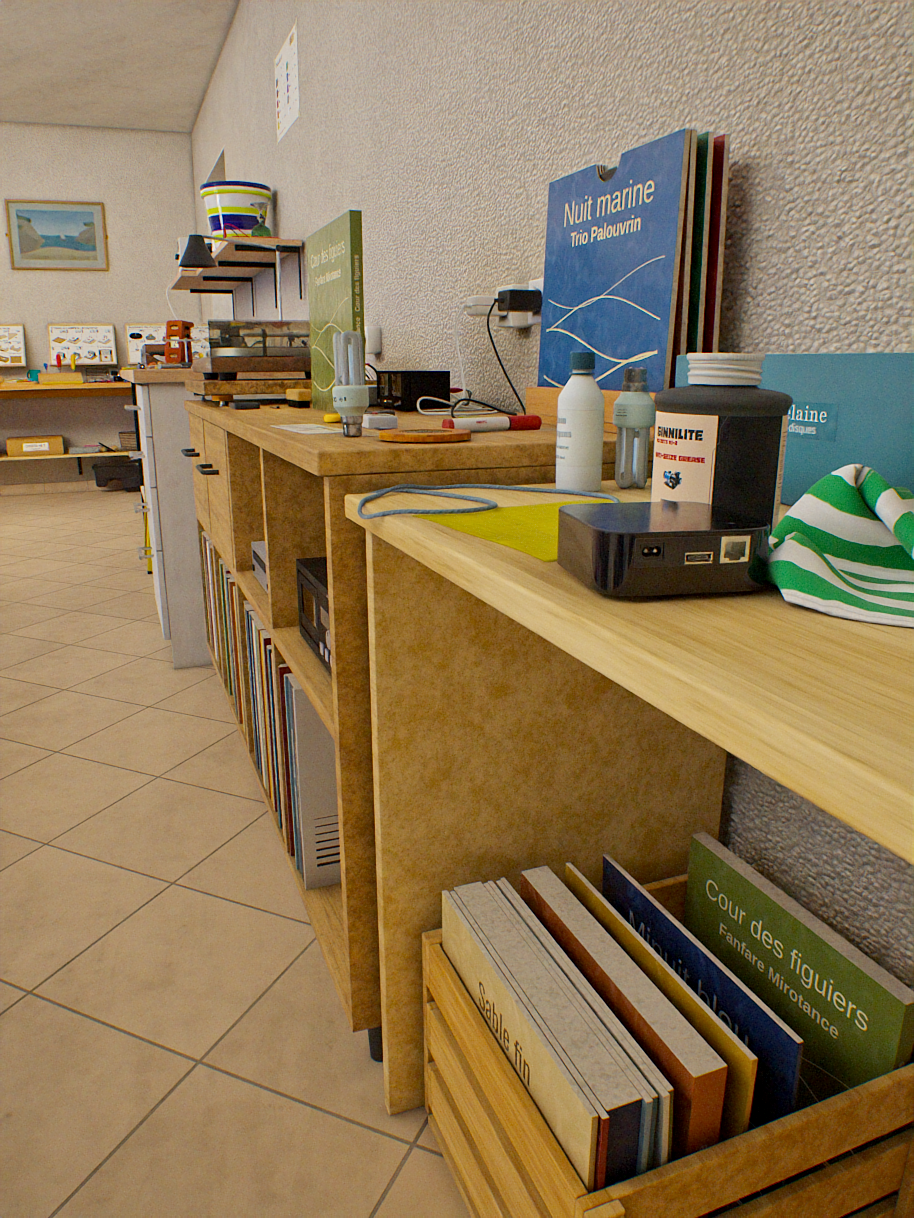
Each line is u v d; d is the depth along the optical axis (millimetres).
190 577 2498
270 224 3562
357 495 817
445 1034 908
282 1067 1084
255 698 1582
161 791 1807
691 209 924
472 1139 876
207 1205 893
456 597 872
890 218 786
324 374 1559
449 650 884
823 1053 832
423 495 815
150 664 2588
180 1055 1101
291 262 3245
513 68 1443
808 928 839
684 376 872
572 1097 651
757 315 967
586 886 915
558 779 976
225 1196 904
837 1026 811
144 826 1667
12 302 5837
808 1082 856
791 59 873
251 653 1570
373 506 752
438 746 908
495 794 950
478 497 773
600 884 1039
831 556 498
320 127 2665
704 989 813
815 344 891
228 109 4335
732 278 998
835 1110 706
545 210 1394
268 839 1624
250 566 1621
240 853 1576
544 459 914
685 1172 652
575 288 1132
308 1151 962
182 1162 945
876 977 765
